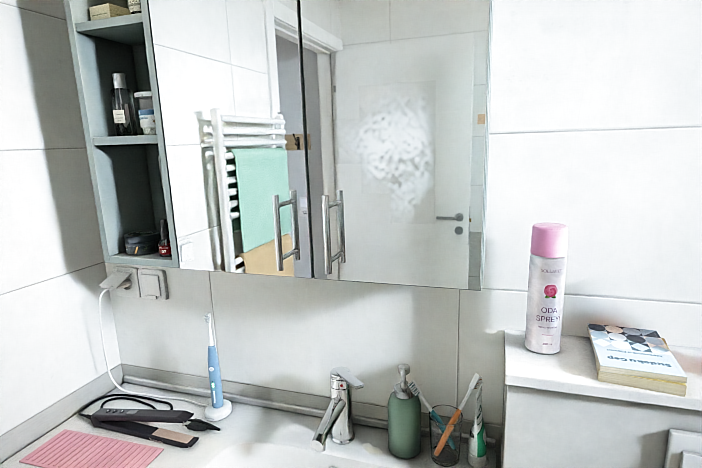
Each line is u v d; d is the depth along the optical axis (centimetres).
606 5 71.0
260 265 83.8
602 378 67.3
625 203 76.2
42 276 101.4
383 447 93.9
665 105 71.4
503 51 77.1
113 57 94.9
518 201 81.6
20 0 94.6
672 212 74.3
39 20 98.6
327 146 74.5
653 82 71.2
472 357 90.9
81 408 112.5
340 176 74.9
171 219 88.3
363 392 100.9
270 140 77.5
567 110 75.9
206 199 84.4
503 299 86.3
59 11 103.0
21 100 95.5
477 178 67.9
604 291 80.2
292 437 98.1
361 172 73.6
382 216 74.0
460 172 68.5
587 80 74.0
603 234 78.3
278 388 108.4
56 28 102.4
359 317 97.1
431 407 96.3
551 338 75.5
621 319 80.3
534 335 76.6
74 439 99.1
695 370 69.8
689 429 64.8
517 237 83.0
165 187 87.1
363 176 73.6
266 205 80.6
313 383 104.8
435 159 69.3
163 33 79.7
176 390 117.7
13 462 93.1
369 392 100.4
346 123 72.6
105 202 94.3
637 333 77.0
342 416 94.0
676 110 71.1
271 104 76.0
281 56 73.6
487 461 88.9
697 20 67.8
